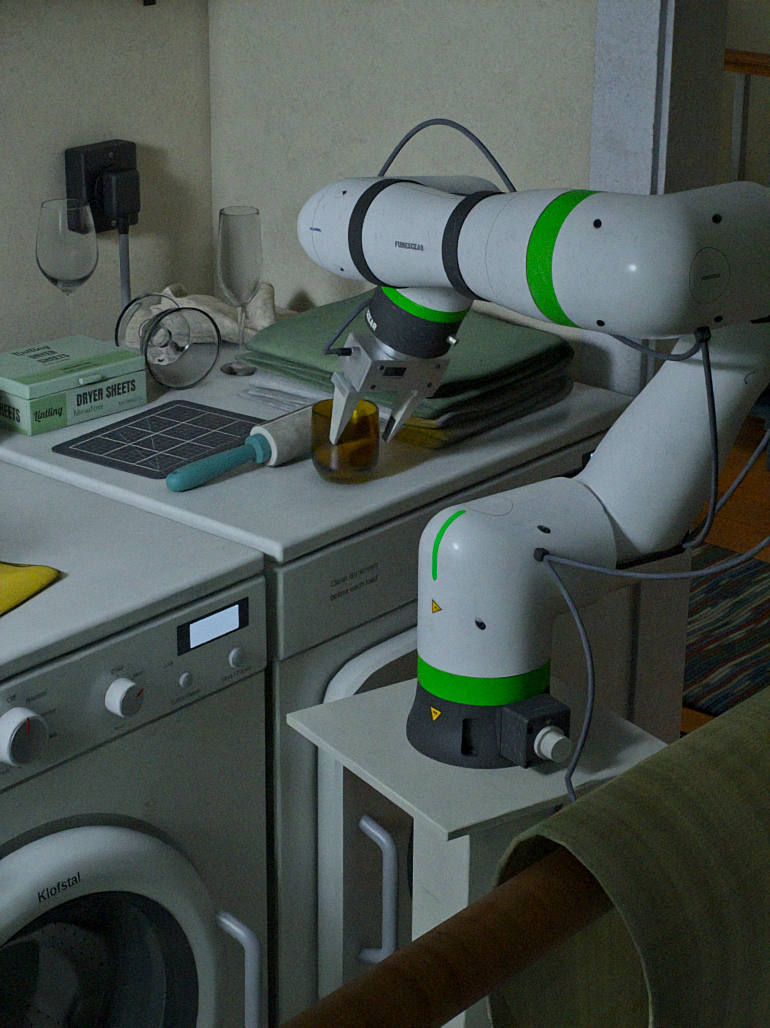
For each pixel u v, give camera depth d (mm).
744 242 1844
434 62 2913
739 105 5395
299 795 2434
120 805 2208
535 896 406
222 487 2456
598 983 472
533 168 2852
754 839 438
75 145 3031
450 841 2213
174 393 2777
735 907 429
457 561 2083
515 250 1919
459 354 2661
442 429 2598
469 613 2096
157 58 3110
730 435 2104
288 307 3221
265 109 3142
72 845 2123
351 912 2501
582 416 2706
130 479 2478
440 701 2147
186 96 3172
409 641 2476
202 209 3255
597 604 2756
